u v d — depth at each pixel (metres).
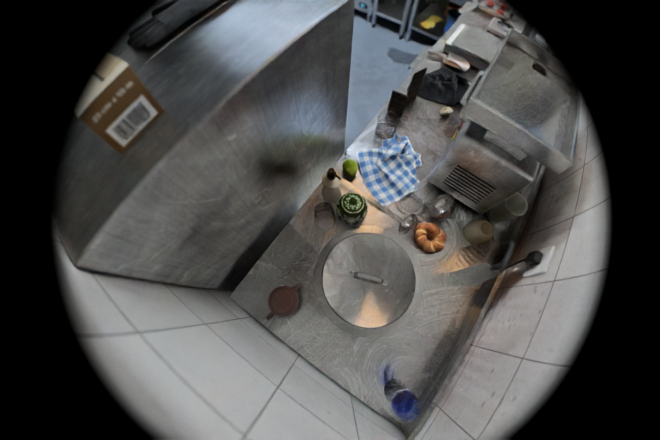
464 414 0.508
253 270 0.827
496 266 0.614
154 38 0.415
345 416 0.528
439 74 1.059
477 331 0.692
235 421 0.281
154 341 0.315
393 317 0.774
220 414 0.275
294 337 0.759
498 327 0.612
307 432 0.366
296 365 0.650
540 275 0.574
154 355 0.288
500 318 0.628
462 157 0.699
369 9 2.397
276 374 0.508
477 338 0.669
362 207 0.791
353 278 0.814
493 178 0.684
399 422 0.676
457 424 0.503
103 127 0.299
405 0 2.431
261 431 0.296
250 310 0.786
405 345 0.748
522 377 0.427
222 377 0.358
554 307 0.464
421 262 0.830
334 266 0.827
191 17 0.440
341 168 0.947
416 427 0.605
